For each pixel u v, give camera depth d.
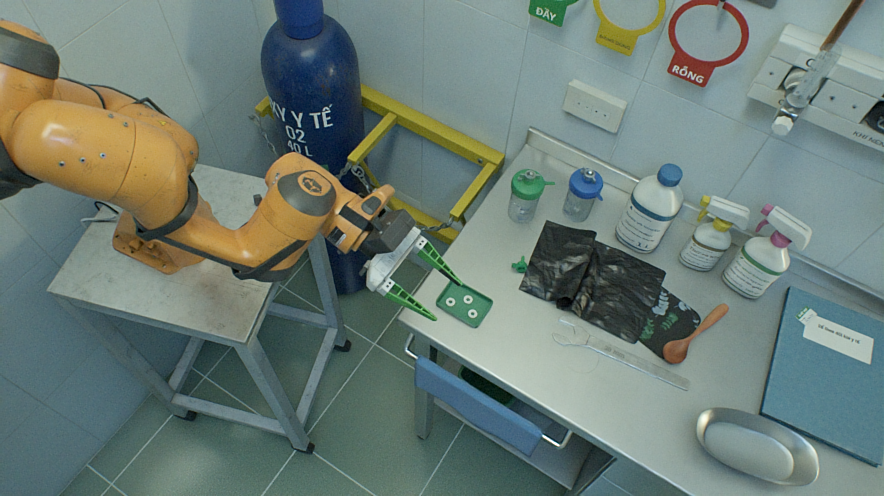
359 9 1.550
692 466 1.157
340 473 1.995
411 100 1.696
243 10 1.633
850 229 1.235
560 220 1.432
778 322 1.314
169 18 1.442
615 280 1.344
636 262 1.373
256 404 2.102
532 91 1.431
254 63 1.768
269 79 1.482
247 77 1.771
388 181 2.070
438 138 1.682
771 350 1.281
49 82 0.785
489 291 1.333
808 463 1.138
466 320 1.279
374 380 2.156
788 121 0.974
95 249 1.369
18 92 0.751
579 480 1.707
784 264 1.232
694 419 1.202
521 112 1.499
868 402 1.213
